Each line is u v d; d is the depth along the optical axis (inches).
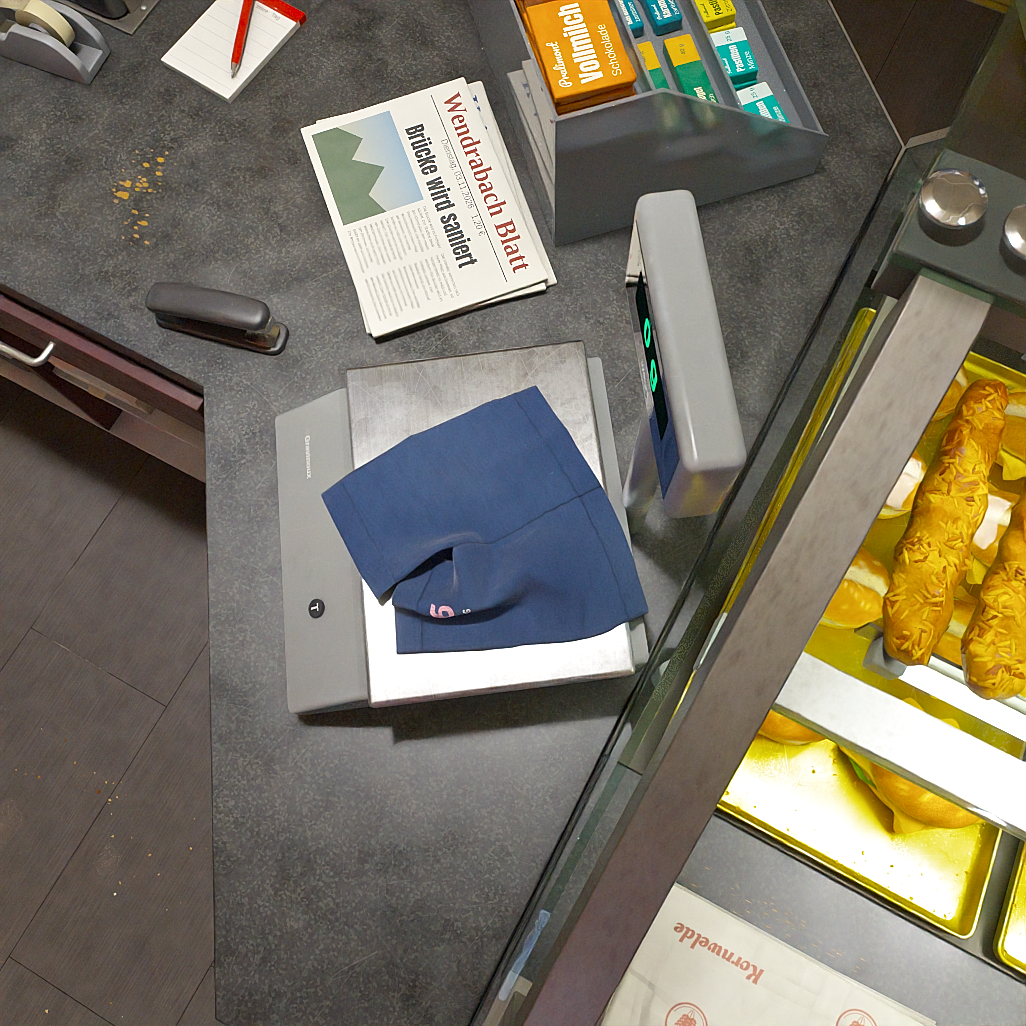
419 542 31.56
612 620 30.79
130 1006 64.32
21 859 67.41
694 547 35.90
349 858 32.94
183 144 42.22
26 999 64.67
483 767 33.71
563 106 34.23
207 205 41.21
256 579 36.07
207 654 71.42
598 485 32.22
